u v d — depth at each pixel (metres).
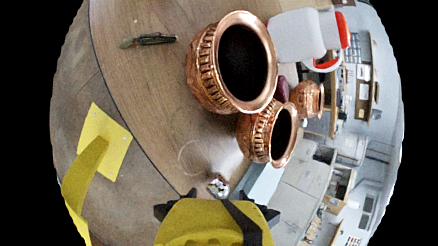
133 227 0.747
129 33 0.148
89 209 0.468
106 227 0.562
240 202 0.136
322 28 0.211
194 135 0.253
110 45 0.131
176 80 0.215
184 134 0.239
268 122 0.206
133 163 0.758
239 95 0.240
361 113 1.462
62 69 0.251
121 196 0.695
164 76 0.201
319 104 0.413
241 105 0.148
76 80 0.402
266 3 0.329
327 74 1.801
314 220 1.272
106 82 0.140
